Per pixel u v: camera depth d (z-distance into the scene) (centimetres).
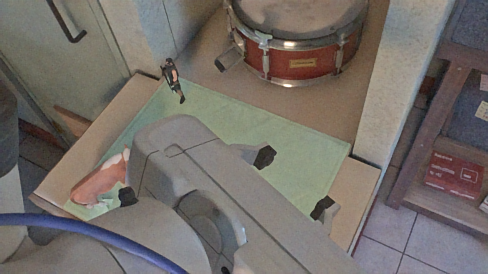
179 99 88.1
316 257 29.7
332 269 29.4
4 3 100.8
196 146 34.6
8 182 23.5
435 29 50.7
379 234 151.7
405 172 135.4
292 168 77.7
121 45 89.7
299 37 79.7
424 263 145.4
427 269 144.1
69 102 132.1
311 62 82.9
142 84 91.1
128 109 87.7
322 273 28.9
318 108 84.7
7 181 23.4
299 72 85.6
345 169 77.0
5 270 20.7
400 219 154.2
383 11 98.4
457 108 121.6
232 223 28.4
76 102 129.1
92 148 83.0
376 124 69.3
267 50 79.6
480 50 90.1
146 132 33.0
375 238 151.0
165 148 33.4
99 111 125.5
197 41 97.0
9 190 23.7
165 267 22.4
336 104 85.0
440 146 117.5
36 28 102.9
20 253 25.0
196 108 86.6
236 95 87.9
